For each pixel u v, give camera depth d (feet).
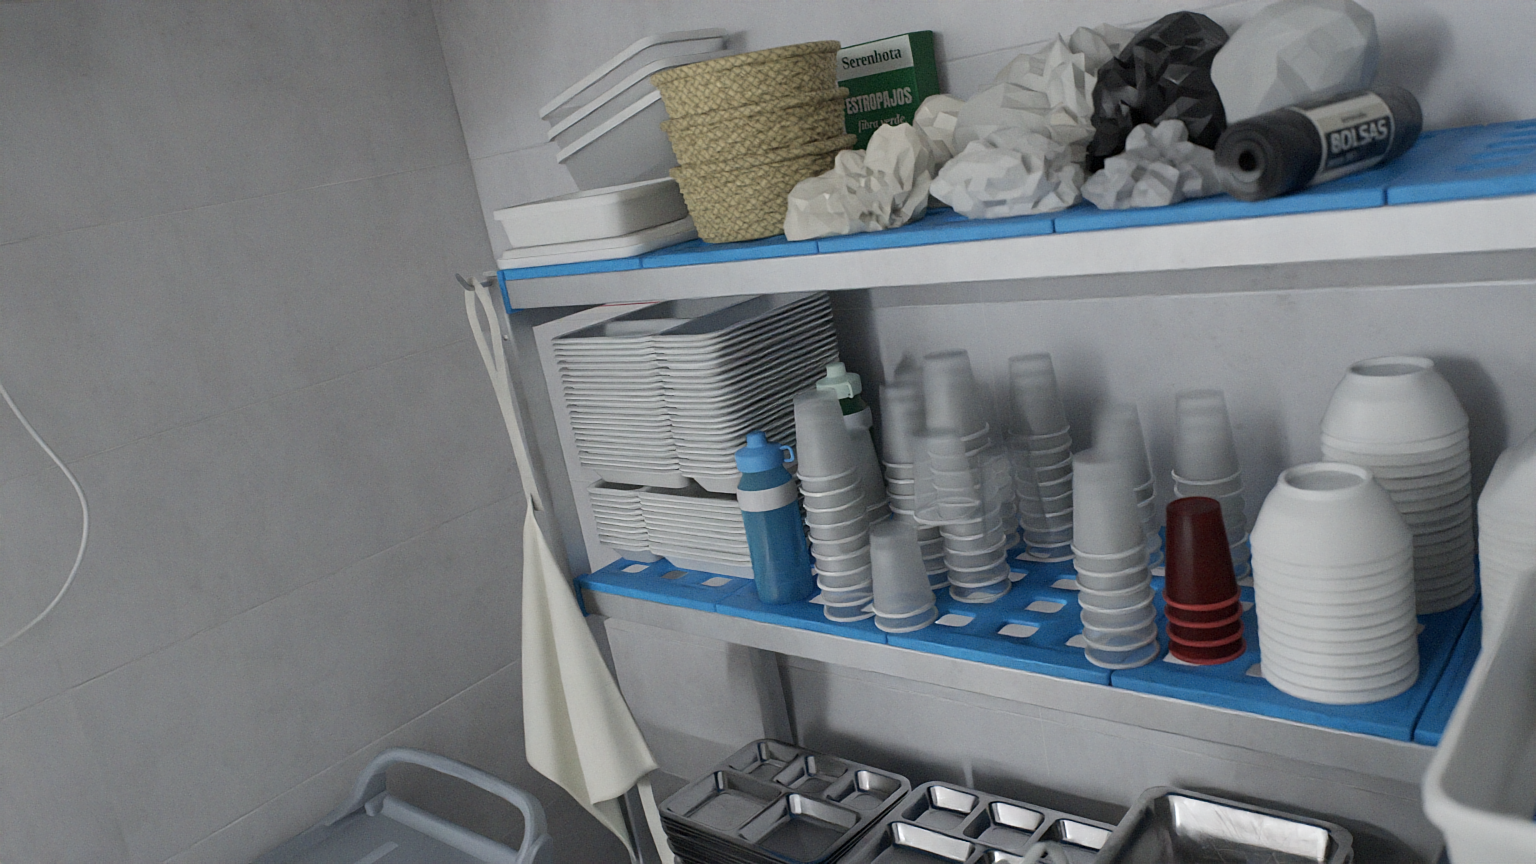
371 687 6.805
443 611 7.151
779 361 5.123
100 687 5.719
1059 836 5.305
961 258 3.691
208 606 6.095
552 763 5.853
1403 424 3.690
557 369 7.299
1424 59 3.831
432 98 6.990
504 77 6.756
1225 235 3.144
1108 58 4.120
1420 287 4.051
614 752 5.492
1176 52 3.753
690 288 4.501
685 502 5.176
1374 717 3.329
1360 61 3.405
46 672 5.541
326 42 6.484
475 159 7.164
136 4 5.749
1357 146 3.070
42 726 5.536
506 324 5.319
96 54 5.623
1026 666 4.035
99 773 5.729
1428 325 4.072
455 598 7.212
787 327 5.158
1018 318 5.103
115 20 5.681
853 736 6.622
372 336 6.744
